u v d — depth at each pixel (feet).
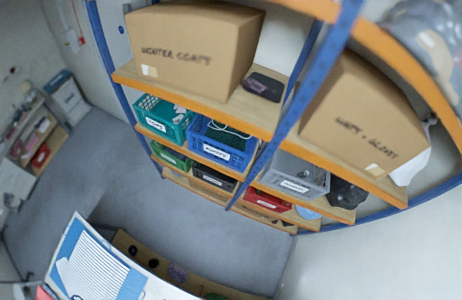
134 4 2.275
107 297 1.782
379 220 2.241
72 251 2.067
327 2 0.603
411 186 1.708
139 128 3.310
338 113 1.332
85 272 1.920
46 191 4.660
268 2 1.721
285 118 1.536
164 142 3.244
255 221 5.810
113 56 3.851
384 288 1.207
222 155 2.810
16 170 3.177
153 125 3.031
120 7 2.371
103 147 6.475
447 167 0.941
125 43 3.293
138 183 5.940
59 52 4.606
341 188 2.623
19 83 3.013
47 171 5.152
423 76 0.507
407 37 0.574
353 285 1.913
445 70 0.386
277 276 4.719
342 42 0.761
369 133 1.262
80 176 5.531
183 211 5.677
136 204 5.497
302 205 2.938
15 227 2.959
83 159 5.967
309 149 1.762
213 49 1.374
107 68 2.001
